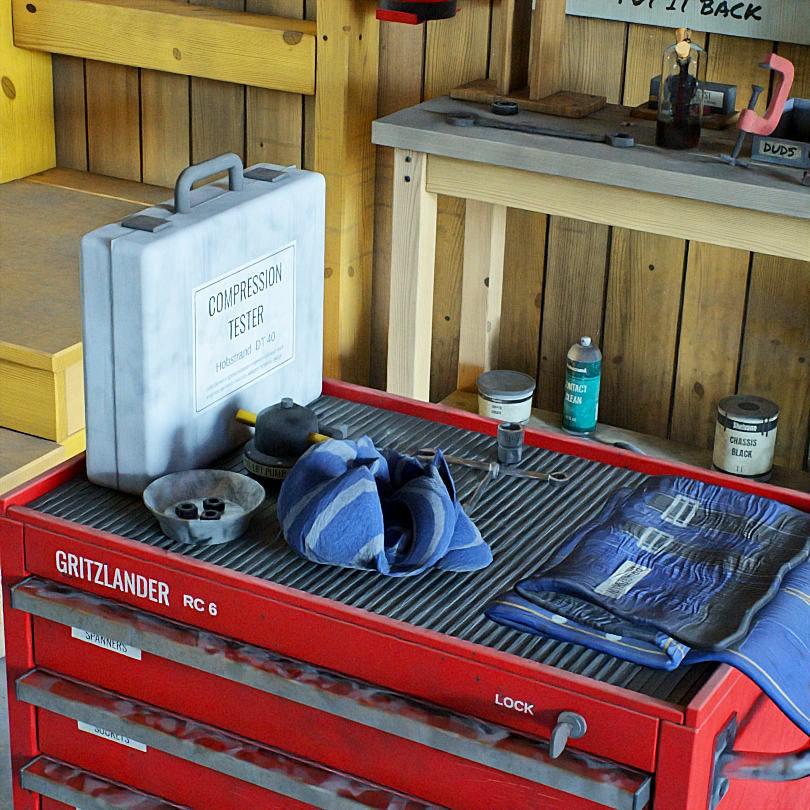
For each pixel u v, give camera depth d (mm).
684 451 3420
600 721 1555
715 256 3538
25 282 3489
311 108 3876
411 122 3195
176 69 3845
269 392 2017
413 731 1625
